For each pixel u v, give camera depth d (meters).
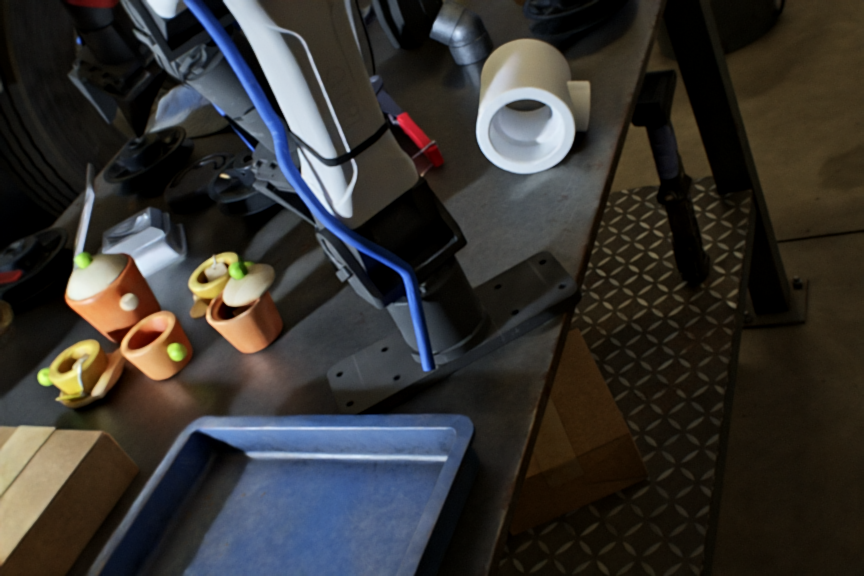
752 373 1.761
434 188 0.945
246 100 0.771
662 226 1.693
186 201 1.134
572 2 1.059
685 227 1.468
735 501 1.572
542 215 0.831
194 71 0.752
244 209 1.032
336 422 0.676
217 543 0.681
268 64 0.578
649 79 1.373
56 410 0.924
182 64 0.751
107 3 1.054
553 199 0.842
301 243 0.973
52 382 0.918
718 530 1.545
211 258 0.944
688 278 1.526
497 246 0.823
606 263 1.680
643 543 1.220
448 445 0.638
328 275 0.903
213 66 0.745
